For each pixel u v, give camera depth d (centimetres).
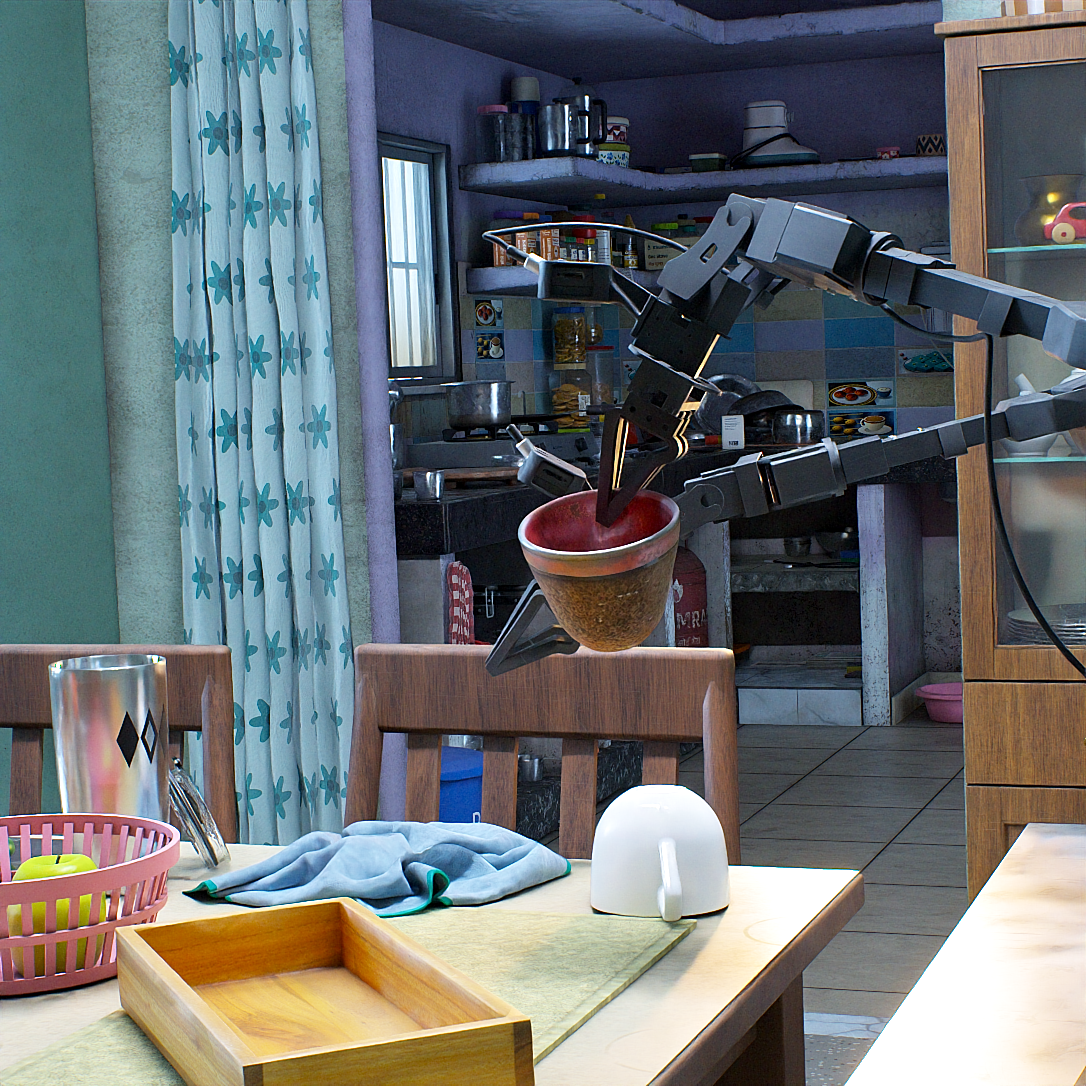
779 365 736.1
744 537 747.0
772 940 146.6
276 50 380.7
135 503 408.5
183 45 391.1
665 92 742.5
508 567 551.2
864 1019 377.8
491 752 206.0
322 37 386.3
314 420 385.7
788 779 597.3
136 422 406.8
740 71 732.7
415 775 209.0
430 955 124.9
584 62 700.3
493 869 165.7
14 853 183.5
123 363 406.6
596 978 137.8
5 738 377.3
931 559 724.9
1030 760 315.4
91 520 403.2
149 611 409.5
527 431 609.0
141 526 408.5
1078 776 313.2
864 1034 369.4
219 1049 110.5
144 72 399.5
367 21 393.9
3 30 378.3
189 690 215.1
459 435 646.7
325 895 156.9
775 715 687.8
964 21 308.3
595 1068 121.3
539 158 679.3
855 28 659.5
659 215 747.2
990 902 173.7
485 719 205.4
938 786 578.5
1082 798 313.3
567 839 202.0
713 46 676.3
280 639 388.3
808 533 738.9
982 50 308.7
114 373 407.4
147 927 134.3
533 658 170.2
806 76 725.0
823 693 681.6
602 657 200.1
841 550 714.5
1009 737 316.2
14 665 221.3
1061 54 304.9
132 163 402.2
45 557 389.2
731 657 196.2
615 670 199.6
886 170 686.3
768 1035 159.0
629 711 199.4
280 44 382.2
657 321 143.7
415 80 622.3
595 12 601.9
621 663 199.3
